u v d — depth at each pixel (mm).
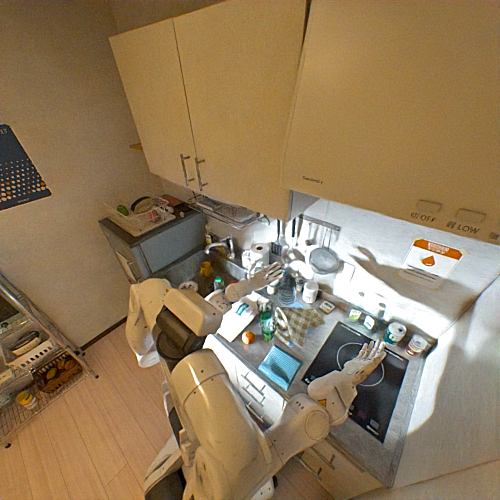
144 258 1478
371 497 849
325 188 542
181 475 1181
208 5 927
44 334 1615
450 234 768
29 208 1377
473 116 353
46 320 1699
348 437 816
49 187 1410
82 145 1451
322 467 1089
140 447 1474
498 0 310
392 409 874
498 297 668
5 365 1420
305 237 1195
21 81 1161
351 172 485
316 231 1128
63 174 1436
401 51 386
